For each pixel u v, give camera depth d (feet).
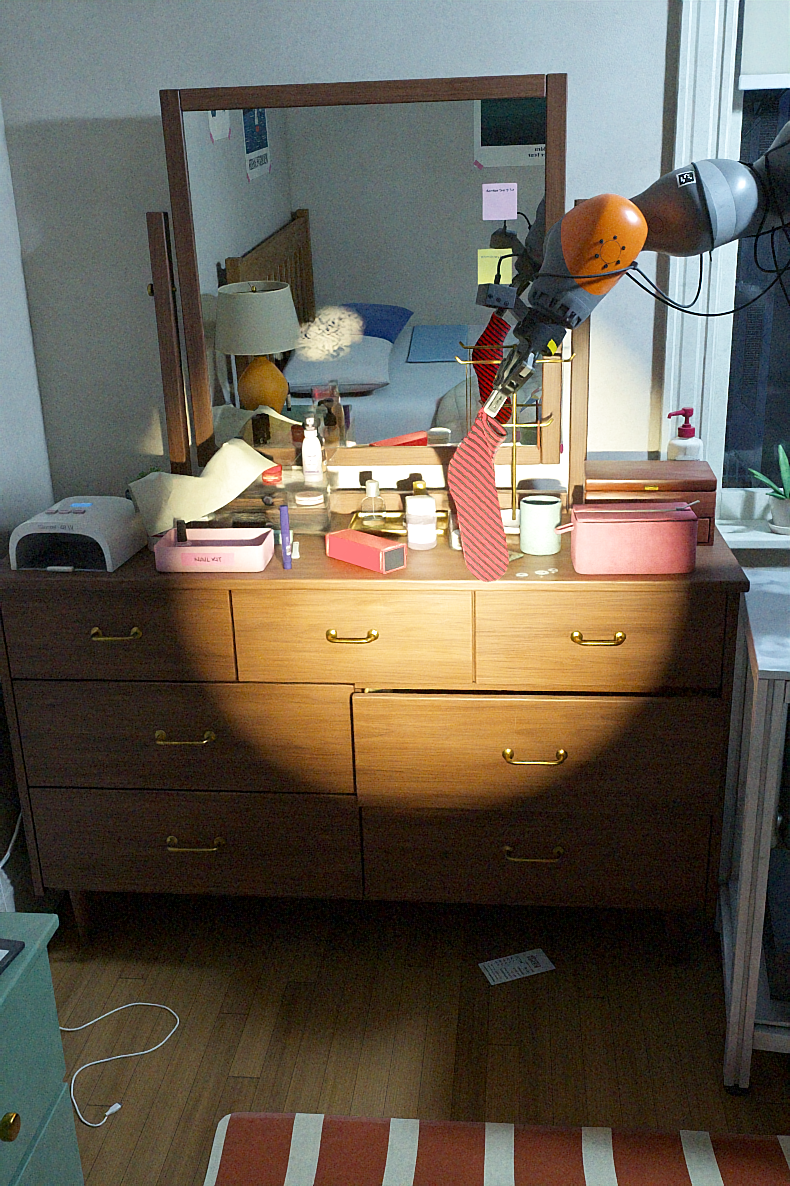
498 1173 5.876
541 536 6.803
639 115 7.135
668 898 7.097
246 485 7.247
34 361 8.020
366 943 7.765
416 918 8.018
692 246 5.820
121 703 7.015
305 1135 6.152
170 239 7.672
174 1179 5.928
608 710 6.533
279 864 7.294
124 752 7.130
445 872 7.192
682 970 7.400
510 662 6.670
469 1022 6.992
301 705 6.898
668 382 7.601
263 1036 6.927
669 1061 6.629
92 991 7.372
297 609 6.690
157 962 7.636
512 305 5.692
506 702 6.579
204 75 7.306
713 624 6.469
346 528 7.547
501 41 7.071
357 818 7.124
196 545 7.071
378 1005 7.164
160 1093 6.506
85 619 6.848
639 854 7.013
